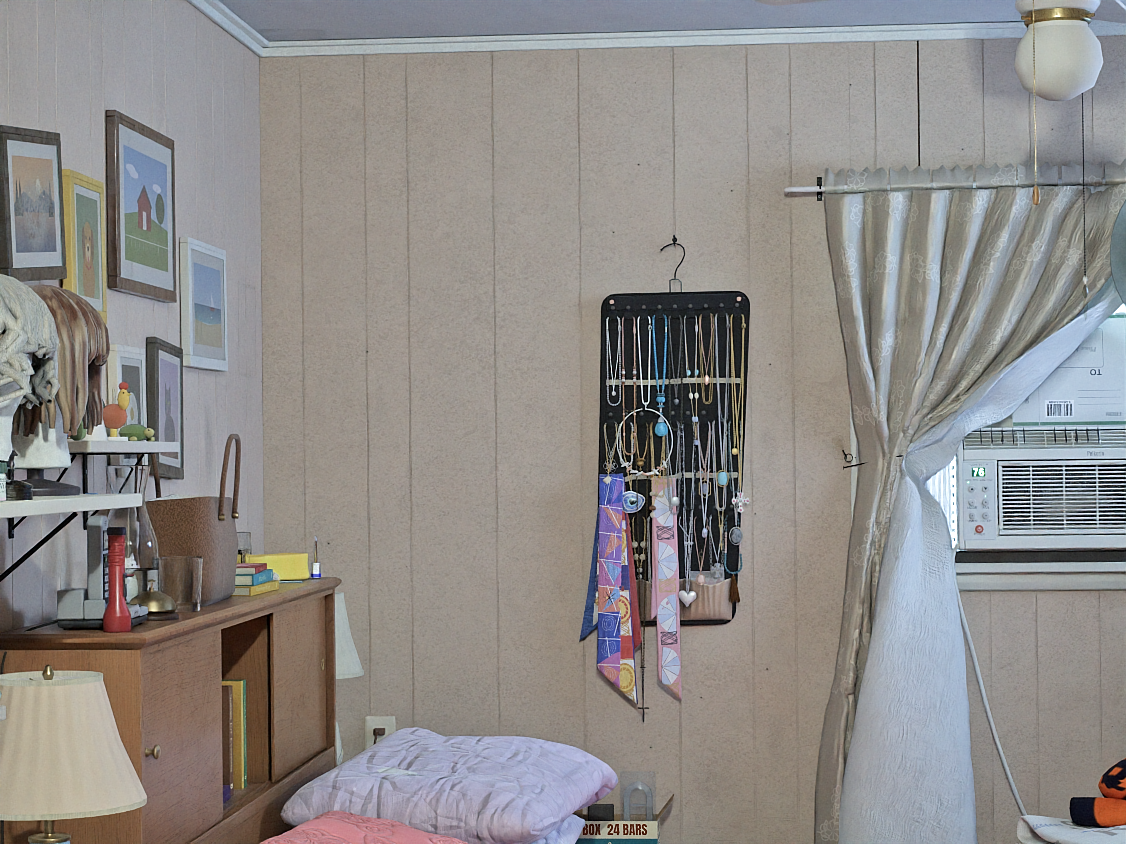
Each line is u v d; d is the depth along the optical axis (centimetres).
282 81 551.7
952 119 538.5
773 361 541.3
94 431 376.2
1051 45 377.1
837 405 539.9
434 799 433.7
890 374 531.8
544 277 545.9
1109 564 529.4
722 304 538.9
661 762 542.3
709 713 541.5
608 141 545.1
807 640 539.9
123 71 434.8
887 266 526.6
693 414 540.2
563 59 546.2
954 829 517.9
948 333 531.7
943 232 528.2
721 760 541.2
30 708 328.1
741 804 540.7
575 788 463.3
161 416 451.3
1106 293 534.1
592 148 545.4
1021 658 535.8
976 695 536.5
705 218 543.0
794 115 541.5
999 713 536.0
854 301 527.4
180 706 380.3
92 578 362.1
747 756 540.7
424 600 547.4
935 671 521.6
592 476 544.5
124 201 427.6
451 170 548.1
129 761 336.8
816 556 539.9
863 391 529.9
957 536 533.1
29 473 337.1
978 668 529.9
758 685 540.7
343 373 549.6
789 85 541.8
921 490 533.1
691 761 541.8
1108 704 534.0
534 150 546.5
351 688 548.6
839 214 528.1
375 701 548.1
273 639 457.1
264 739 458.0
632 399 541.5
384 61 549.7
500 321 546.7
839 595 539.4
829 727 530.2
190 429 482.0
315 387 550.1
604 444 542.0
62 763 326.2
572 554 544.6
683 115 543.7
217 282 499.4
